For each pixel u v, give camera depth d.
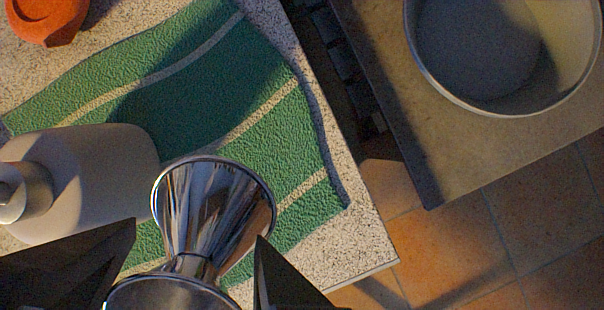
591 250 1.152
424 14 0.351
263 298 0.125
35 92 0.343
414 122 0.355
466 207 1.186
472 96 0.347
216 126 0.327
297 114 0.319
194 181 0.189
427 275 1.195
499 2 0.345
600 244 1.150
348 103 1.216
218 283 0.150
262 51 0.322
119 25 0.336
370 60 0.358
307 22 1.226
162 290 0.170
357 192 0.319
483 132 0.350
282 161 0.322
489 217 1.180
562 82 0.295
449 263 1.190
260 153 0.323
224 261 0.176
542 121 0.346
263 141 0.323
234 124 0.325
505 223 1.176
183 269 0.146
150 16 0.334
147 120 0.331
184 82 0.329
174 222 0.180
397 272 1.203
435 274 1.193
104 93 0.334
